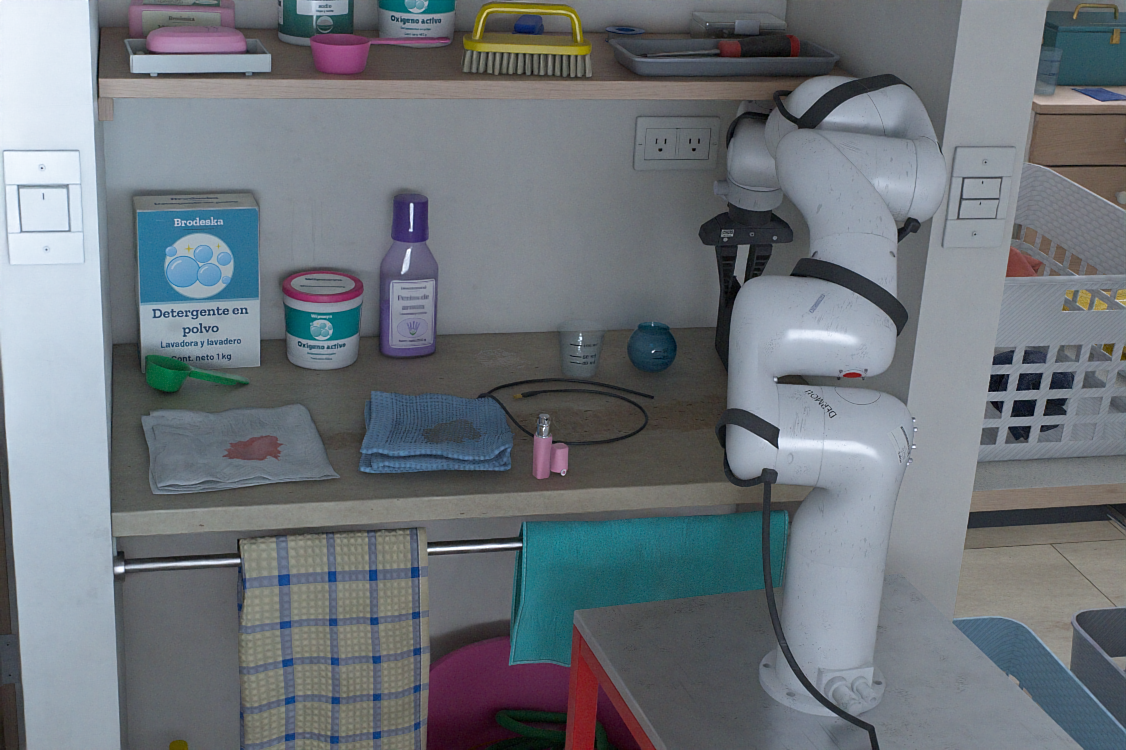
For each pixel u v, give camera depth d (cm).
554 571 203.6
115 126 223.4
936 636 186.3
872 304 166.1
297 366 229.6
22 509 184.4
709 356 241.5
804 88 186.2
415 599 200.9
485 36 206.6
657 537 206.7
